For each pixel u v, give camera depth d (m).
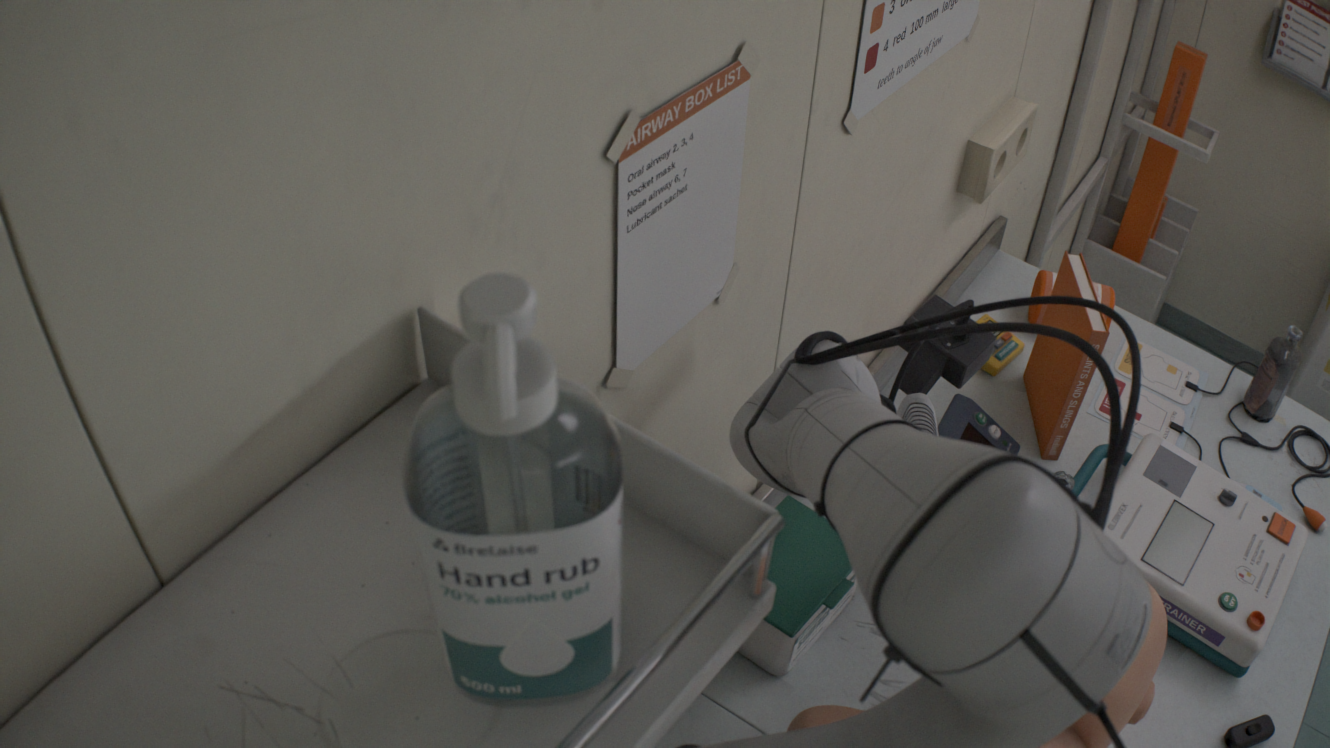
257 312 0.462
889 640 0.401
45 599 0.417
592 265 0.683
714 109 0.712
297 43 0.409
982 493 0.383
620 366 0.771
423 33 0.466
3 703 0.411
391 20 0.446
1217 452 1.298
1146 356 1.426
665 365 0.840
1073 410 1.221
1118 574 0.386
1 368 0.353
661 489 0.503
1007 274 1.552
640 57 0.617
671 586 0.492
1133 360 0.486
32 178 0.331
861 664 1.074
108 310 0.389
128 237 0.382
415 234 0.529
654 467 0.496
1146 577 1.071
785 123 0.818
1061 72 1.540
